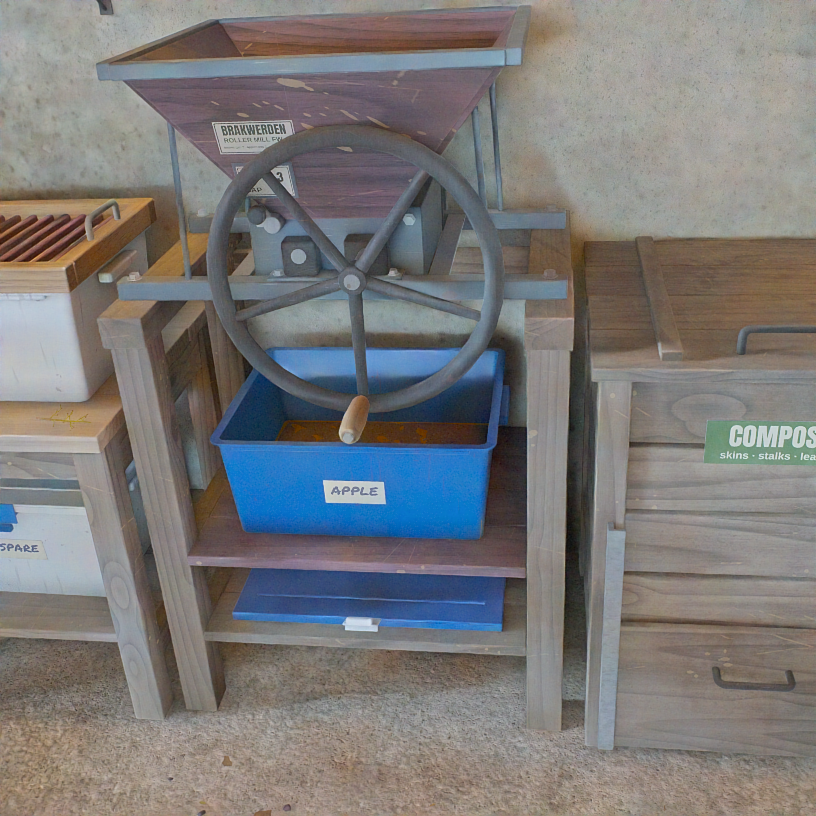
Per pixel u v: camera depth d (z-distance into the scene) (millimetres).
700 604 1532
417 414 1920
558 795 1602
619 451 1418
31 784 1682
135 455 1569
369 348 1888
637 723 1628
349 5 1715
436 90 1257
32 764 1722
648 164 1773
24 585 1881
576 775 1636
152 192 1922
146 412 1529
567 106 1745
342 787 1641
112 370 1697
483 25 1624
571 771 1644
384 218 1424
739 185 1769
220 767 1693
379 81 1256
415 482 1589
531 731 1727
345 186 1384
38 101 1868
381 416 1932
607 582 1497
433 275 1440
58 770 1707
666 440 1408
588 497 1890
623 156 1773
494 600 1740
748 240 1769
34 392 1608
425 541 1645
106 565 1644
